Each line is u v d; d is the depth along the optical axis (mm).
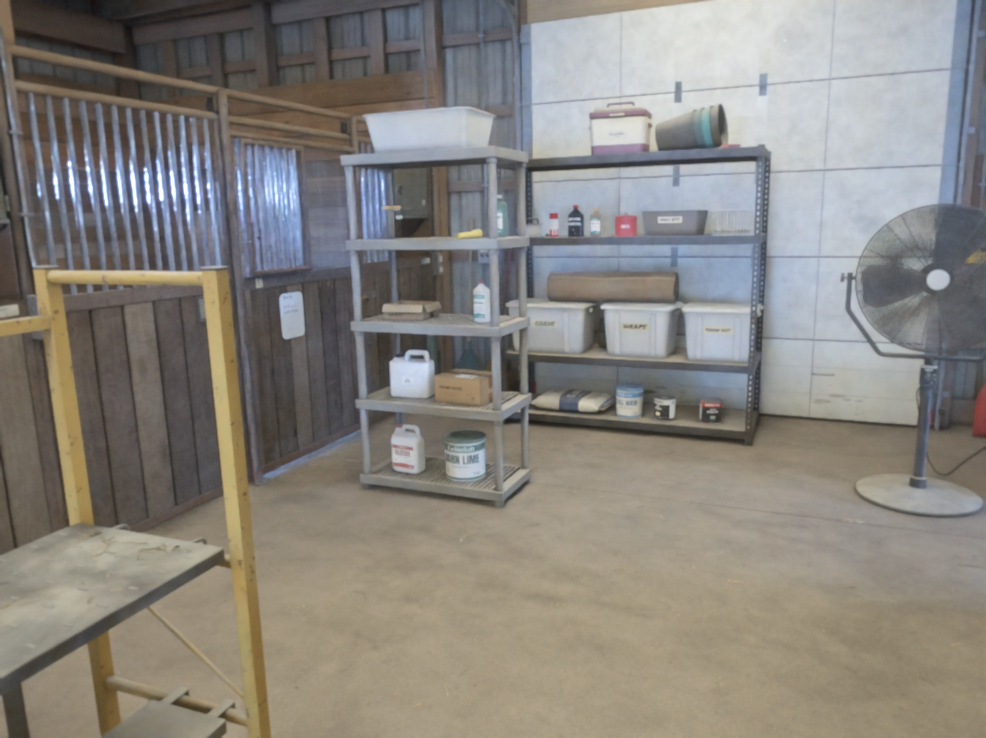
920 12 4931
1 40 3038
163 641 2837
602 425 5456
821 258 5444
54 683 2590
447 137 3844
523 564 3406
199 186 4089
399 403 4199
